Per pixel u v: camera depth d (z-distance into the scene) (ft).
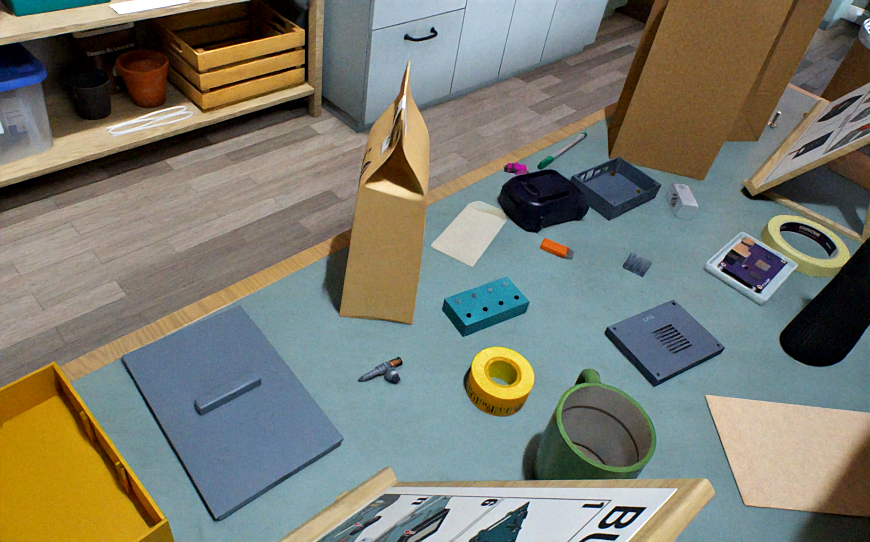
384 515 1.448
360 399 1.957
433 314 2.266
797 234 2.974
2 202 5.836
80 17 5.274
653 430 1.646
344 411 1.917
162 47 6.789
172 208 6.106
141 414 1.815
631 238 2.769
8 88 5.212
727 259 2.660
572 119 8.598
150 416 1.814
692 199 2.918
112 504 1.607
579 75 9.685
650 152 3.177
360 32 6.736
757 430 2.073
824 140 3.125
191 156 6.769
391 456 1.827
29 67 5.405
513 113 8.491
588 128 3.458
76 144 6.004
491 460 1.863
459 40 7.734
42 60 6.303
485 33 8.012
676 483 0.879
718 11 2.717
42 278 5.234
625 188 3.047
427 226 2.633
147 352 1.940
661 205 2.996
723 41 2.781
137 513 1.599
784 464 1.988
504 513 1.090
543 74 9.531
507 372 2.057
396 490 1.609
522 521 1.018
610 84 9.600
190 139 7.000
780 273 2.716
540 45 9.107
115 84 6.686
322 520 1.574
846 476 1.987
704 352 2.256
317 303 2.227
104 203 6.023
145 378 1.871
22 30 4.972
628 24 11.640
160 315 5.121
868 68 6.331
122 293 5.236
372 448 1.838
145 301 5.207
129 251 5.602
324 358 2.054
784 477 1.952
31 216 5.754
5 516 1.550
